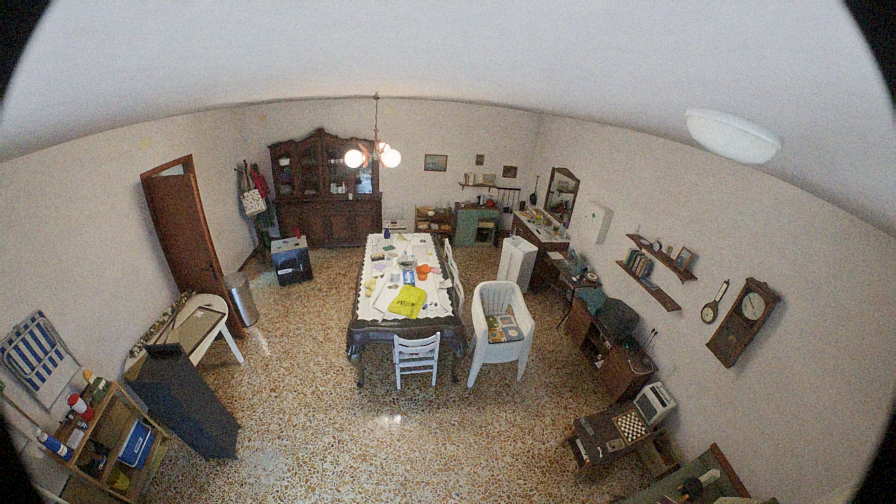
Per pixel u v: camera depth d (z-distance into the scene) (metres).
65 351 0.888
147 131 1.809
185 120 2.406
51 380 0.716
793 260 1.075
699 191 1.910
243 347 2.845
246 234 4.379
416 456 2.107
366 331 2.373
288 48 0.399
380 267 3.233
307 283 4.111
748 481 1.054
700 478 1.340
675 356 2.153
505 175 5.309
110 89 0.282
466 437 2.307
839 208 0.710
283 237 4.751
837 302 0.729
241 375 2.508
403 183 5.099
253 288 3.831
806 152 0.283
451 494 1.827
